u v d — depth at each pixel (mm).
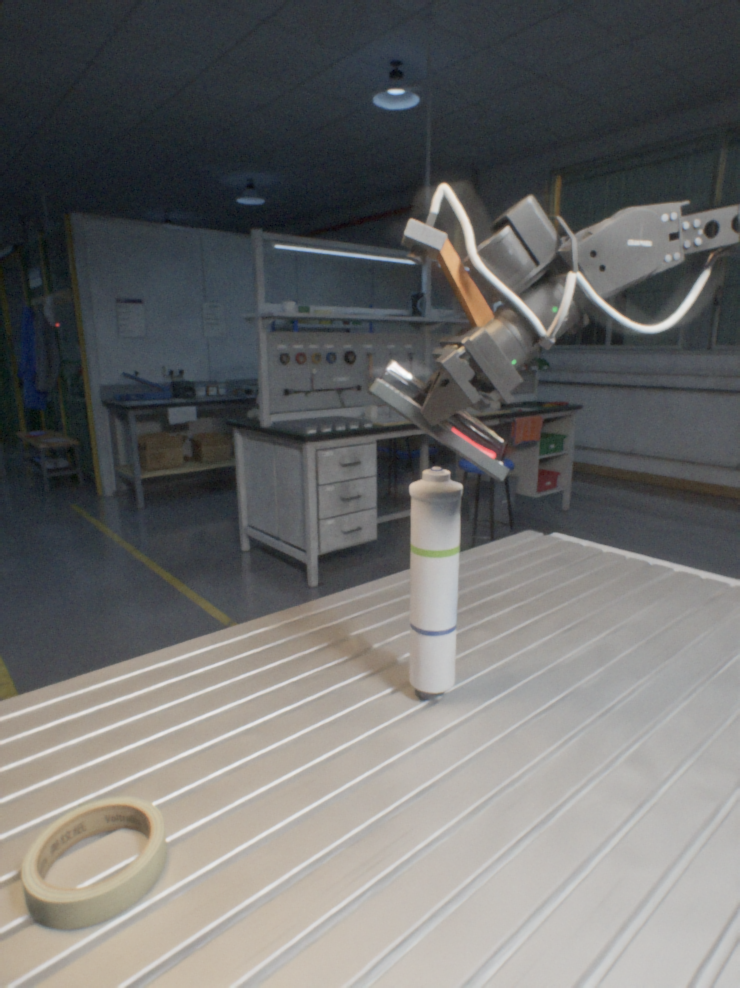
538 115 4821
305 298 5855
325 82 4217
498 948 393
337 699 671
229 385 5483
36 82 4239
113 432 4851
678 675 717
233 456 5371
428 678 650
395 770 557
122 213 8309
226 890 434
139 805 482
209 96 4451
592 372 5664
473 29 3523
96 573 3294
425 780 544
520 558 1118
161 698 673
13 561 3480
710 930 404
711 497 4926
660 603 932
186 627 2658
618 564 1085
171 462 4854
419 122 4967
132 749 593
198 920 411
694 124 4671
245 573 3296
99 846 473
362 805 514
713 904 423
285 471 3186
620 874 446
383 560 3494
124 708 654
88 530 4071
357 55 3830
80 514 4463
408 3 3259
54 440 5224
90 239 4558
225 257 5263
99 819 483
